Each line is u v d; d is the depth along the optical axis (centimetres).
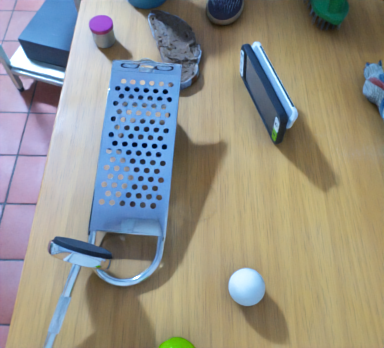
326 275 47.1
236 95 60.2
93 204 47.7
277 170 54.0
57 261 47.5
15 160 141.1
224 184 52.8
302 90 60.9
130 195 51.9
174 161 54.5
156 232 46.8
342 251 48.6
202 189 52.4
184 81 59.7
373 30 67.6
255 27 67.5
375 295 46.1
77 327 43.9
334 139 56.6
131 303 45.3
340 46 65.6
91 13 68.7
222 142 56.1
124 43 65.3
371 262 48.0
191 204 51.4
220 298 45.7
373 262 48.0
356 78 62.2
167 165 48.9
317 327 44.3
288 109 50.9
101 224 47.0
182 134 56.6
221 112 58.6
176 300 45.5
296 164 54.5
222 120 57.9
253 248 48.6
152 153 49.3
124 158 54.6
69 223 49.9
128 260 47.7
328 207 51.4
